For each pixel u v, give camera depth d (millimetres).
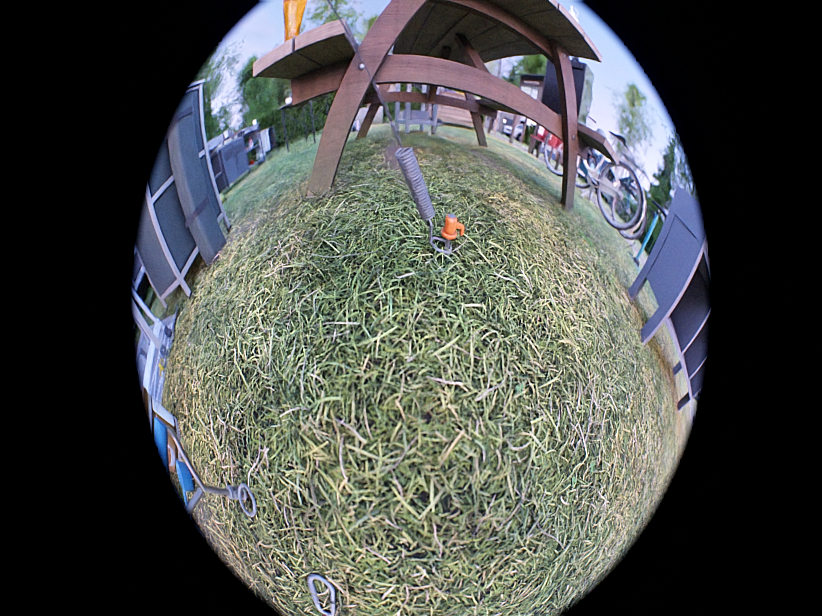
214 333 179
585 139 402
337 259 313
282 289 263
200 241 220
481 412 183
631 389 159
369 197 474
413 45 554
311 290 267
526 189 726
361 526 101
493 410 184
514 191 649
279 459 119
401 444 157
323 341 206
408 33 396
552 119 402
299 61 138
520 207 540
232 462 80
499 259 346
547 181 1038
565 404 177
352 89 296
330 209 403
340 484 125
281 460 120
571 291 317
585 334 241
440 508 121
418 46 561
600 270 401
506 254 359
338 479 128
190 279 243
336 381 192
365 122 1129
